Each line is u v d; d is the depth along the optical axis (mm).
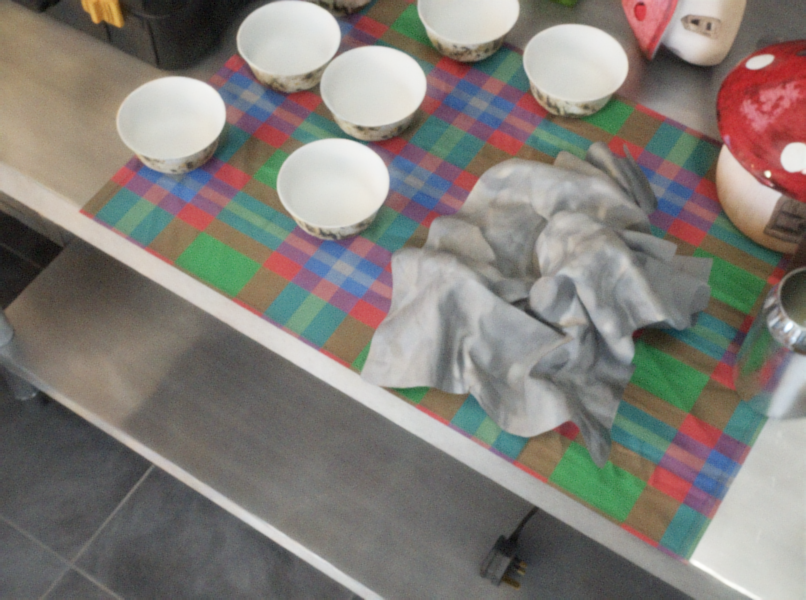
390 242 945
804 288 829
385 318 903
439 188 973
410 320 873
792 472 844
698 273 921
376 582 1420
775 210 894
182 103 987
